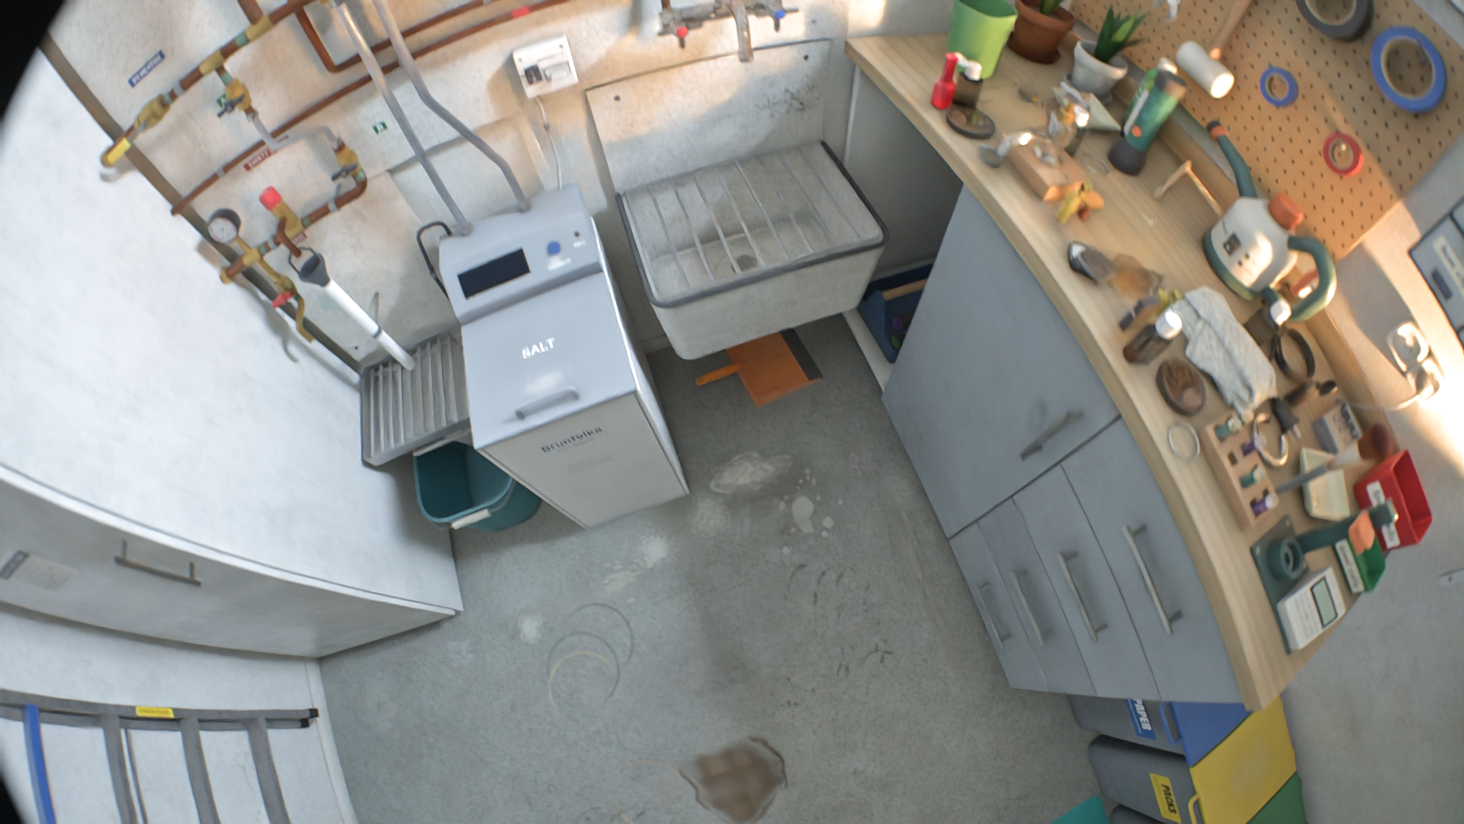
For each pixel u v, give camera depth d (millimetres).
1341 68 335
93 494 299
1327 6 297
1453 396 347
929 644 1268
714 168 992
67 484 258
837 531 1375
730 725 1200
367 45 461
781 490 1415
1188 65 553
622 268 1215
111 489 332
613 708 1210
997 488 952
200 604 585
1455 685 336
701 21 638
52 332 241
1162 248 627
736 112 912
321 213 640
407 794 1087
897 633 1279
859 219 1020
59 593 323
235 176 525
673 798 1130
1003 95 747
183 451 482
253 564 585
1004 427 863
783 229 1219
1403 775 412
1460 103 180
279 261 714
